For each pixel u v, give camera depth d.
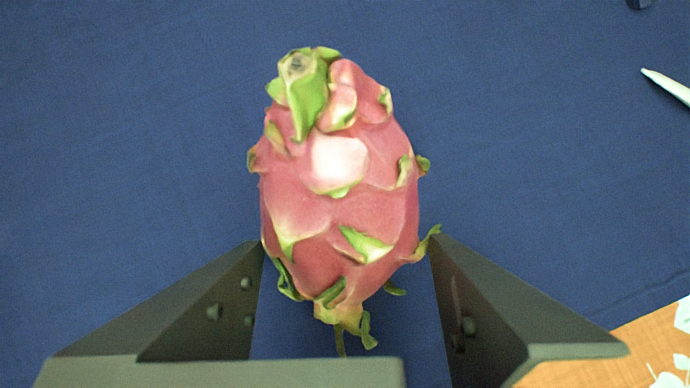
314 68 0.113
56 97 0.225
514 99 0.217
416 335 0.201
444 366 0.199
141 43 0.228
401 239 0.149
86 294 0.209
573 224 0.207
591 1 0.224
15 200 0.217
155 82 0.225
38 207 0.217
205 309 0.106
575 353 0.070
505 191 0.210
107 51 0.228
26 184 0.219
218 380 0.066
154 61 0.227
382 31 0.225
